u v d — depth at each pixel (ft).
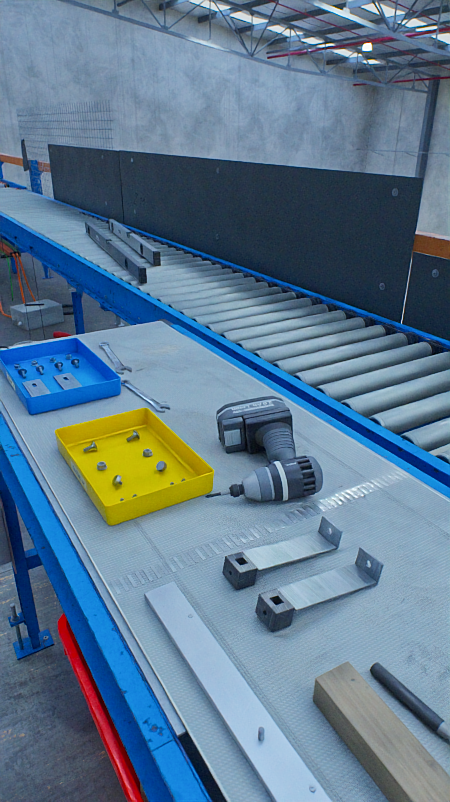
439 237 5.603
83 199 13.154
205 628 2.072
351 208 5.933
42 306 13.008
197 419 3.635
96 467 3.103
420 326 5.500
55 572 2.902
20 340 12.212
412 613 2.192
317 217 6.406
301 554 2.425
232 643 2.060
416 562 2.450
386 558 2.471
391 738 1.625
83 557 2.483
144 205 10.329
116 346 4.831
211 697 1.822
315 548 2.481
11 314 13.045
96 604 2.251
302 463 2.835
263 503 2.828
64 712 4.473
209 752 1.701
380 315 5.923
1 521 4.218
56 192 14.853
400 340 5.159
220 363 4.497
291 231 6.857
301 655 2.015
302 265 6.820
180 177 8.931
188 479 3.002
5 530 4.269
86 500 2.842
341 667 1.838
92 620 2.178
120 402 3.853
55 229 10.473
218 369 4.386
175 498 2.786
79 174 13.010
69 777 4.027
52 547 2.553
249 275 7.397
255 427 3.137
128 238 8.991
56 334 12.225
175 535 2.603
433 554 2.496
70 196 13.947
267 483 2.750
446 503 2.836
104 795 3.920
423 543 2.562
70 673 4.792
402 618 2.170
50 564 2.955
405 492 2.919
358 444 3.357
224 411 3.239
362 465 3.151
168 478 3.009
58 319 13.234
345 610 2.204
